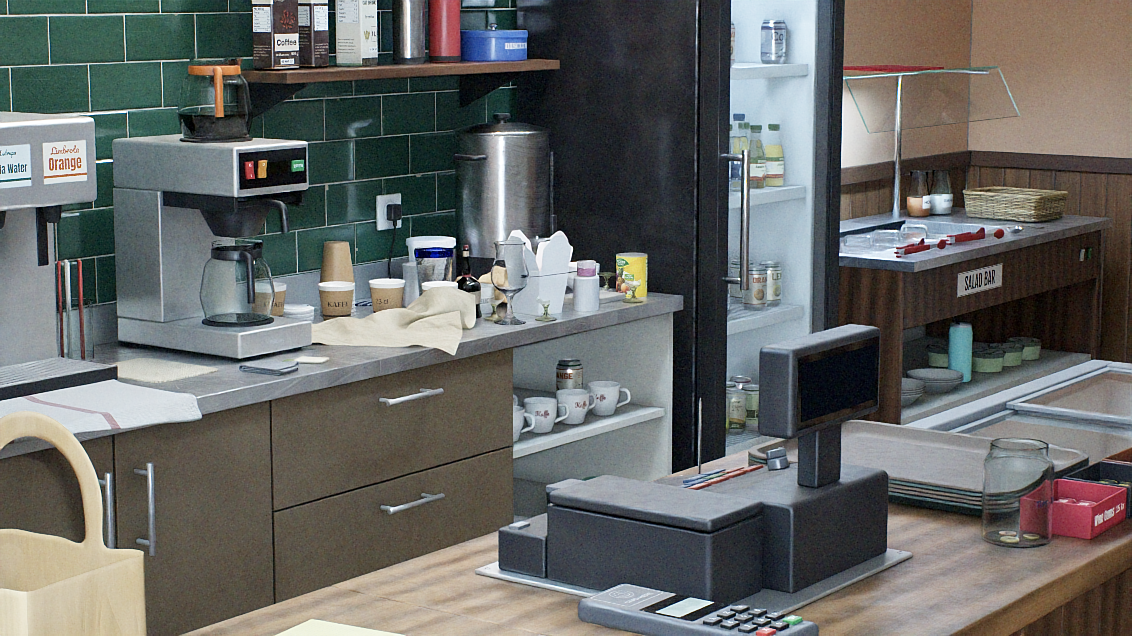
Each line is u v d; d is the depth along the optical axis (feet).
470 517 14.992
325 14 15.497
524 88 17.842
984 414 12.737
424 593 8.391
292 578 13.578
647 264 17.308
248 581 13.259
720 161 16.798
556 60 17.182
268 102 15.308
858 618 8.065
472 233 16.744
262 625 7.974
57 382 12.796
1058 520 9.279
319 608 8.190
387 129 16.800
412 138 17.048
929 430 10.747
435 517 14.679
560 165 17.716
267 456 13.289
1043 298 23.573
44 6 13.981
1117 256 24.105
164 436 12.574
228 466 13.023
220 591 13.070
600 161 17.463
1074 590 8.753
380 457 14.154
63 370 12.981
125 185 14.289
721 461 10.709
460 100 17.453
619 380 17.266
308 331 14.330
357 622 8.011
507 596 8.350
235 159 13.642
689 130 16.900
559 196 17.762
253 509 13.234
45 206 12.818
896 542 9.161
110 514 12.104
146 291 14.293
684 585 8.096
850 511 8.622
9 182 12.538
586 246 17.658
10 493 11.696
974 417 12.630
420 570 8.719
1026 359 22.928
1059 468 9.905
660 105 17.037
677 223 17.081
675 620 7.108
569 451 17.669
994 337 23.989
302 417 13.511
